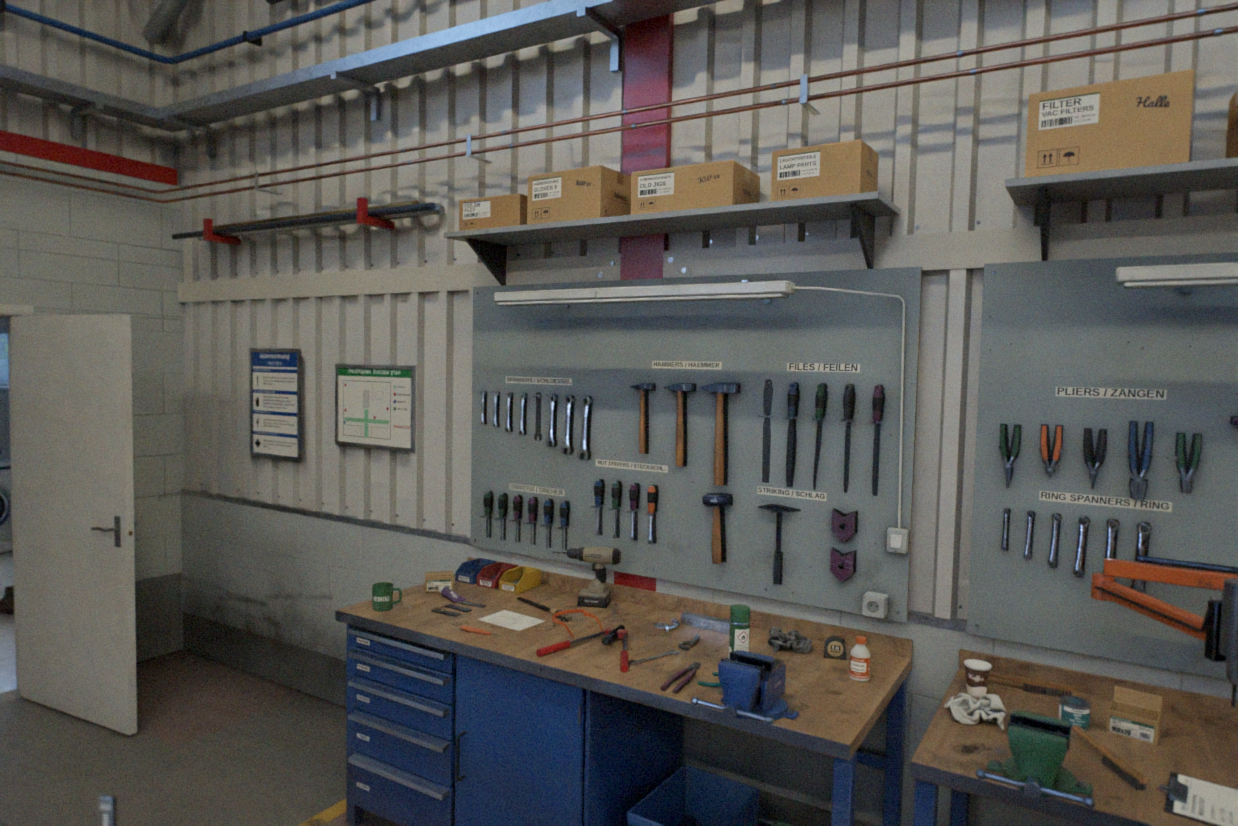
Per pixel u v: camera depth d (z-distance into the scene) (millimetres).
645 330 3213
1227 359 2242
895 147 2710
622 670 2544
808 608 2926
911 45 2668
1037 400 2493
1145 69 2361
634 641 2835
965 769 1967
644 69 3189
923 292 2709
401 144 3958
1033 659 2546
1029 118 2262
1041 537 2502
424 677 2890
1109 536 2390
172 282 4922
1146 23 2213
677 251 3146
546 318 3468
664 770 3050
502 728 2745
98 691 3999
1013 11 2535
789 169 2658
